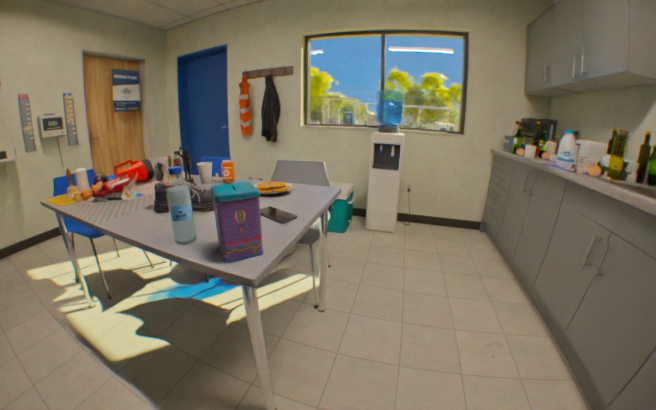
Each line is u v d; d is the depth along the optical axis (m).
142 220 0.769
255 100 2.885
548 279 1.096
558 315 0.937
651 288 0.453
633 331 0.482
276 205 0.953
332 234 2.409
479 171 2.308
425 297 1.477
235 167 3.250
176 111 3.334
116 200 0.975
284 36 2.545
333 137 2.718
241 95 2.756
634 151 0.916
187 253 0.581
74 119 2.074
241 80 2.867
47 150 1.859
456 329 1.186
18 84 1.450
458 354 1.023
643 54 0.660
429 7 1.998
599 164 0.986
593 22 0.888
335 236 2.367
